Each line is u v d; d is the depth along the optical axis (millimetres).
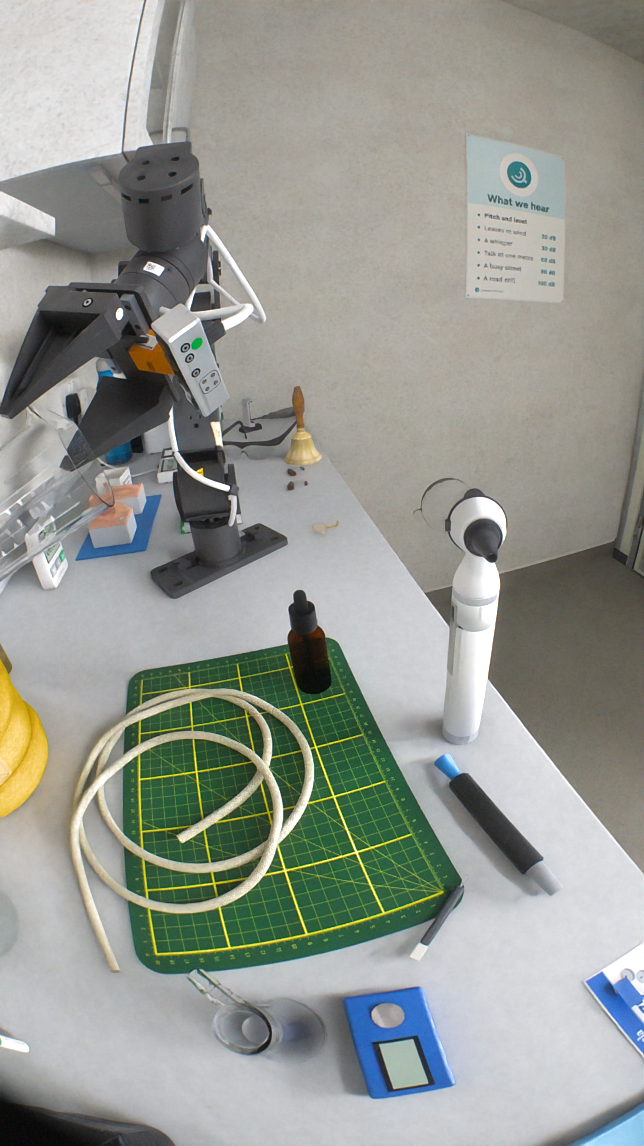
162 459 904
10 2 182
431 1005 133
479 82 1177
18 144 314
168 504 752
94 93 330
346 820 260
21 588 480
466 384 1588
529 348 1631
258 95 983
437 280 1412
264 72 954
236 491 512
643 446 1967
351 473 1547
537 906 194
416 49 1063
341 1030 114
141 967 126
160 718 329
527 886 209
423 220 1319
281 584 542
